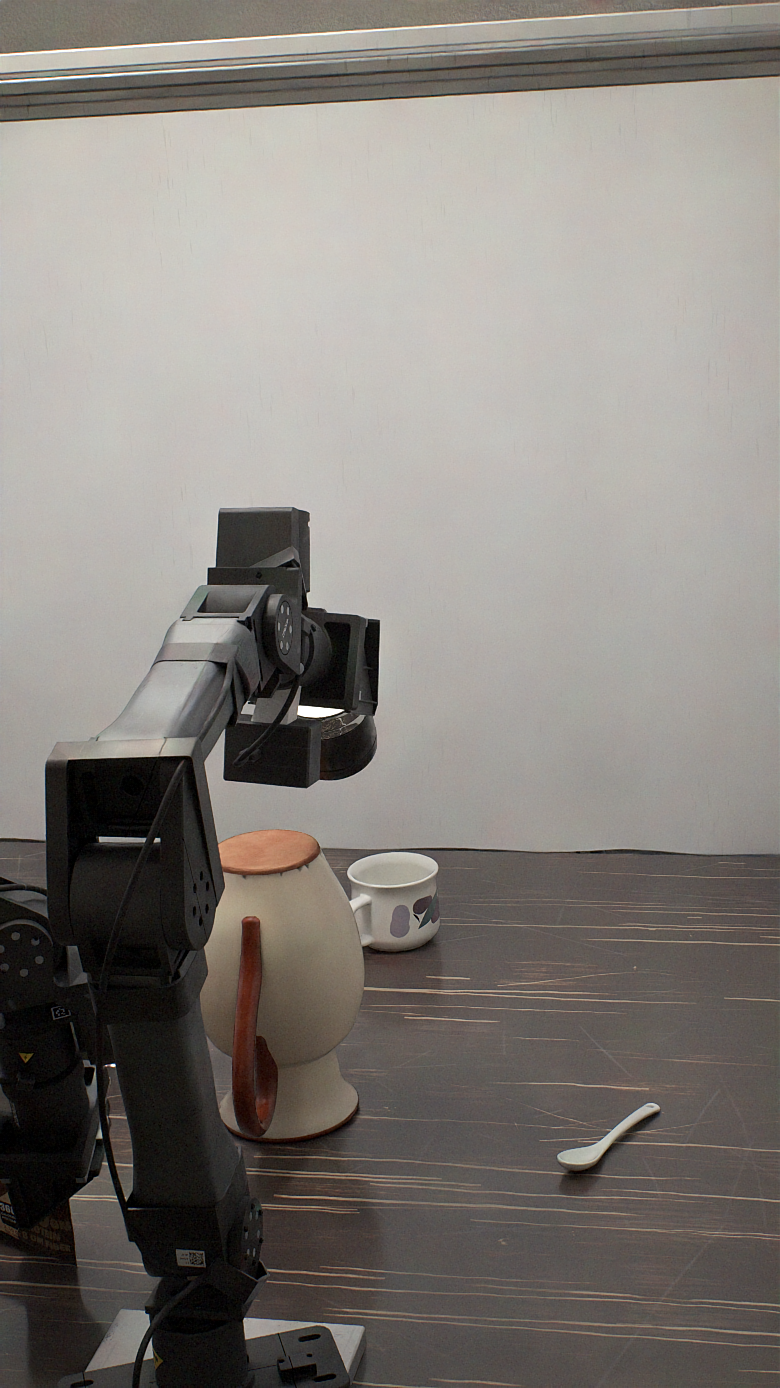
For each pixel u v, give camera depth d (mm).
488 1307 1521
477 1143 1747
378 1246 1607
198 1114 1324
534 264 2168
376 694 1693
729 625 2237
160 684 1339
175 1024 1288
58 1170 1527
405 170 2169
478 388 2221
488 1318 1508
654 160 2114
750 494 2193
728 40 994
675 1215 1623
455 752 2350
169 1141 1333
